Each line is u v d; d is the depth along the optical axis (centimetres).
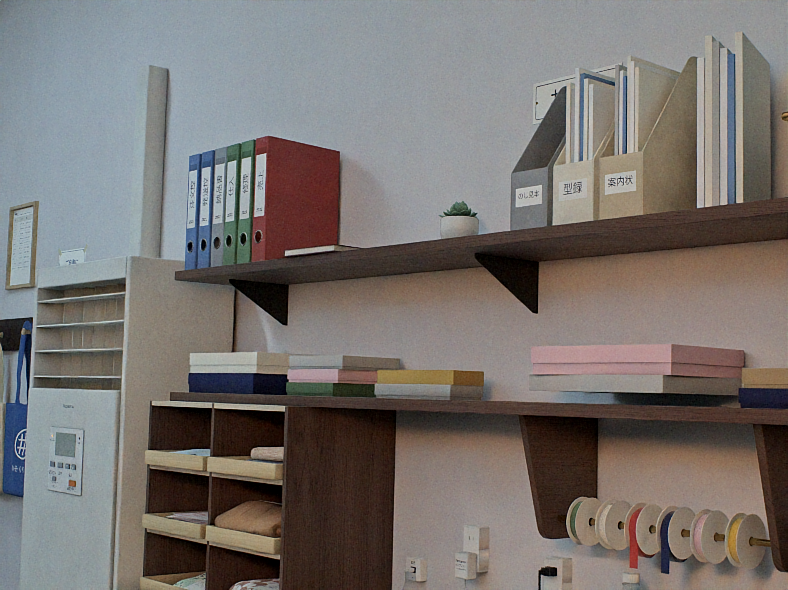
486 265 239.6
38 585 337.7
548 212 216.1
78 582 319.1
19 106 465.9
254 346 328.4
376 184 293.3
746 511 208.2
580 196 210.2
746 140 190.7
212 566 280.3
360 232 296.6
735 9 217.8
